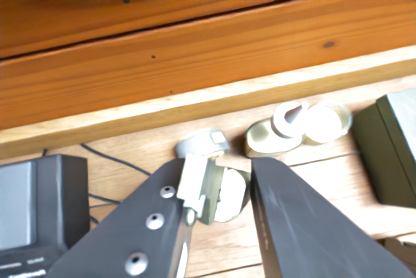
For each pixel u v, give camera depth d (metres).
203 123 0.345
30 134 0.281
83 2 0.139
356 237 0.065
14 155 0.337
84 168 0.322
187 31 0.182
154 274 0.056
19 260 0.257
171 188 0.086
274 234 0.066
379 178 0.292
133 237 0.067
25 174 0.262
